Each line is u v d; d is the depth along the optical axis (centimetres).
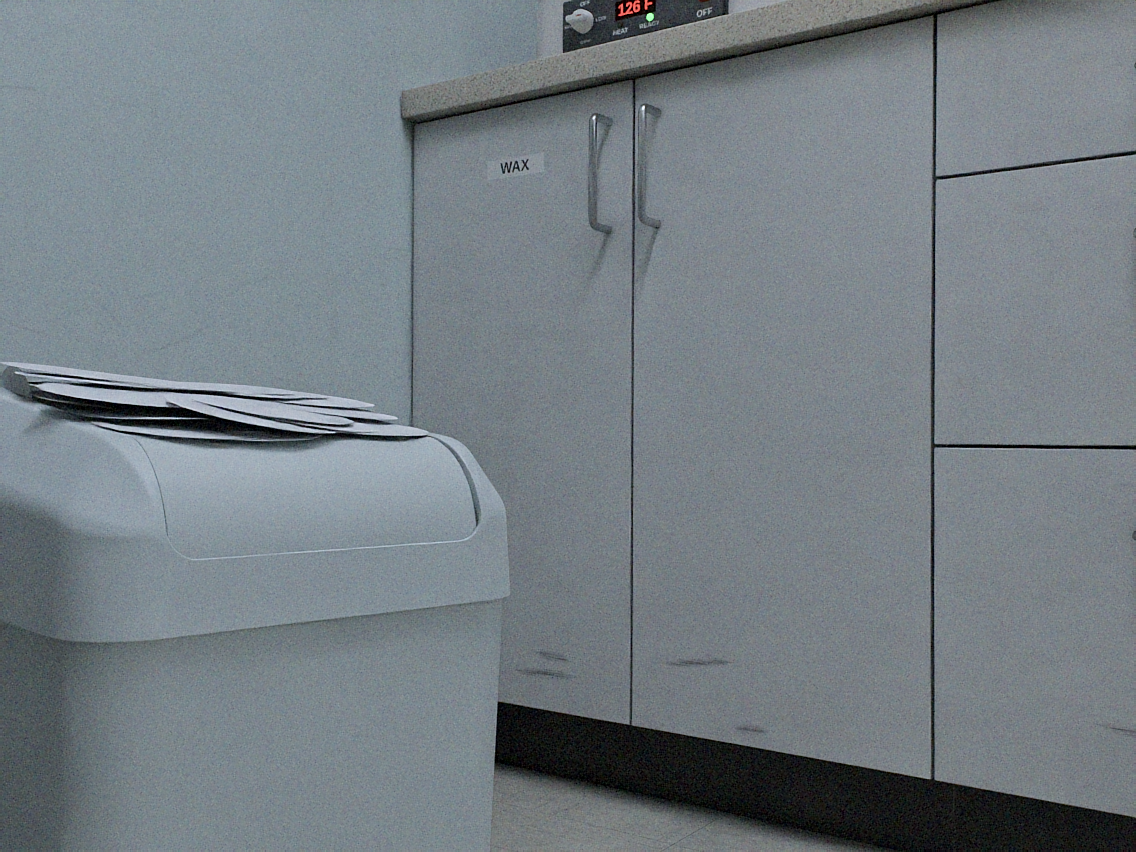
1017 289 108.3
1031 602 107.3
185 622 50.0
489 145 145.7
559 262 139.1
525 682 141.5
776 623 122.1
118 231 117.9
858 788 124.0
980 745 109.8
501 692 143.7
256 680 52.7
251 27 132.0
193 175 125.4
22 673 53.0
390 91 150.6
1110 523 103.5
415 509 58.9
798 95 121.3
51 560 50.1
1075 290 105.3
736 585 124.9
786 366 121.7
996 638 109.1
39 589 50.8
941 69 112.6
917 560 113.4
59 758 50.1
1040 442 106.9
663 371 130.5
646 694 131.4
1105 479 103.7
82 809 49.4
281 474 55.0
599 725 143.5
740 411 124.8
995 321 109.4
